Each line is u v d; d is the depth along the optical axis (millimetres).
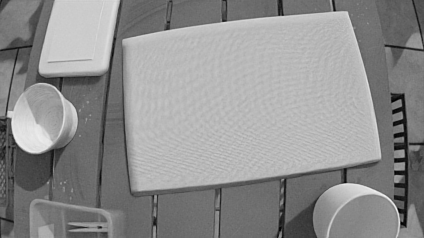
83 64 393
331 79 371
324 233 257
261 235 349
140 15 416
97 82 402
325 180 354
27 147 347
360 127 355
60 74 397
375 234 283
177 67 392
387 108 363
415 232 961
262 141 365
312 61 379
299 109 369
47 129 389
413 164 1005
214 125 374
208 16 406
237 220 354
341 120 361
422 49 1097
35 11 1287
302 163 357
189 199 363
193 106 380
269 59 384
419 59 1089
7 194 946
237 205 358
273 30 391
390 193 343
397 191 1001
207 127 374
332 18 385
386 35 1120
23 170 388
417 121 1043
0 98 1212
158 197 367
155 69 394
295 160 359
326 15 387
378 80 371
